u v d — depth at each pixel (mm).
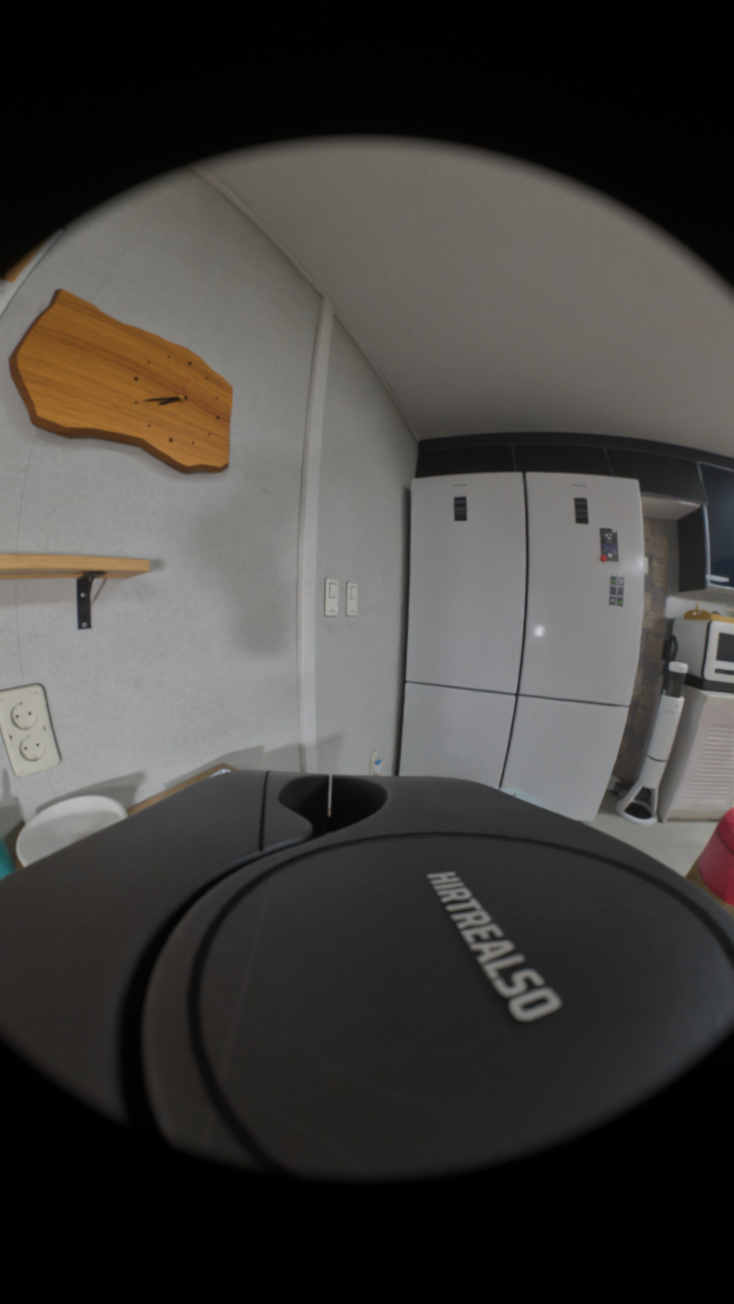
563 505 1099
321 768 969
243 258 293
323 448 779
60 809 253
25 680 238
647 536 1353
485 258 354
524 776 1363
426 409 1308
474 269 408
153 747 431
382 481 1203
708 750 925
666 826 1026
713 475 817
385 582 1337
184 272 219
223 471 492
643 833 1043
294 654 788
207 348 356
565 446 1254
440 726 1543
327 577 891
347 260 422
